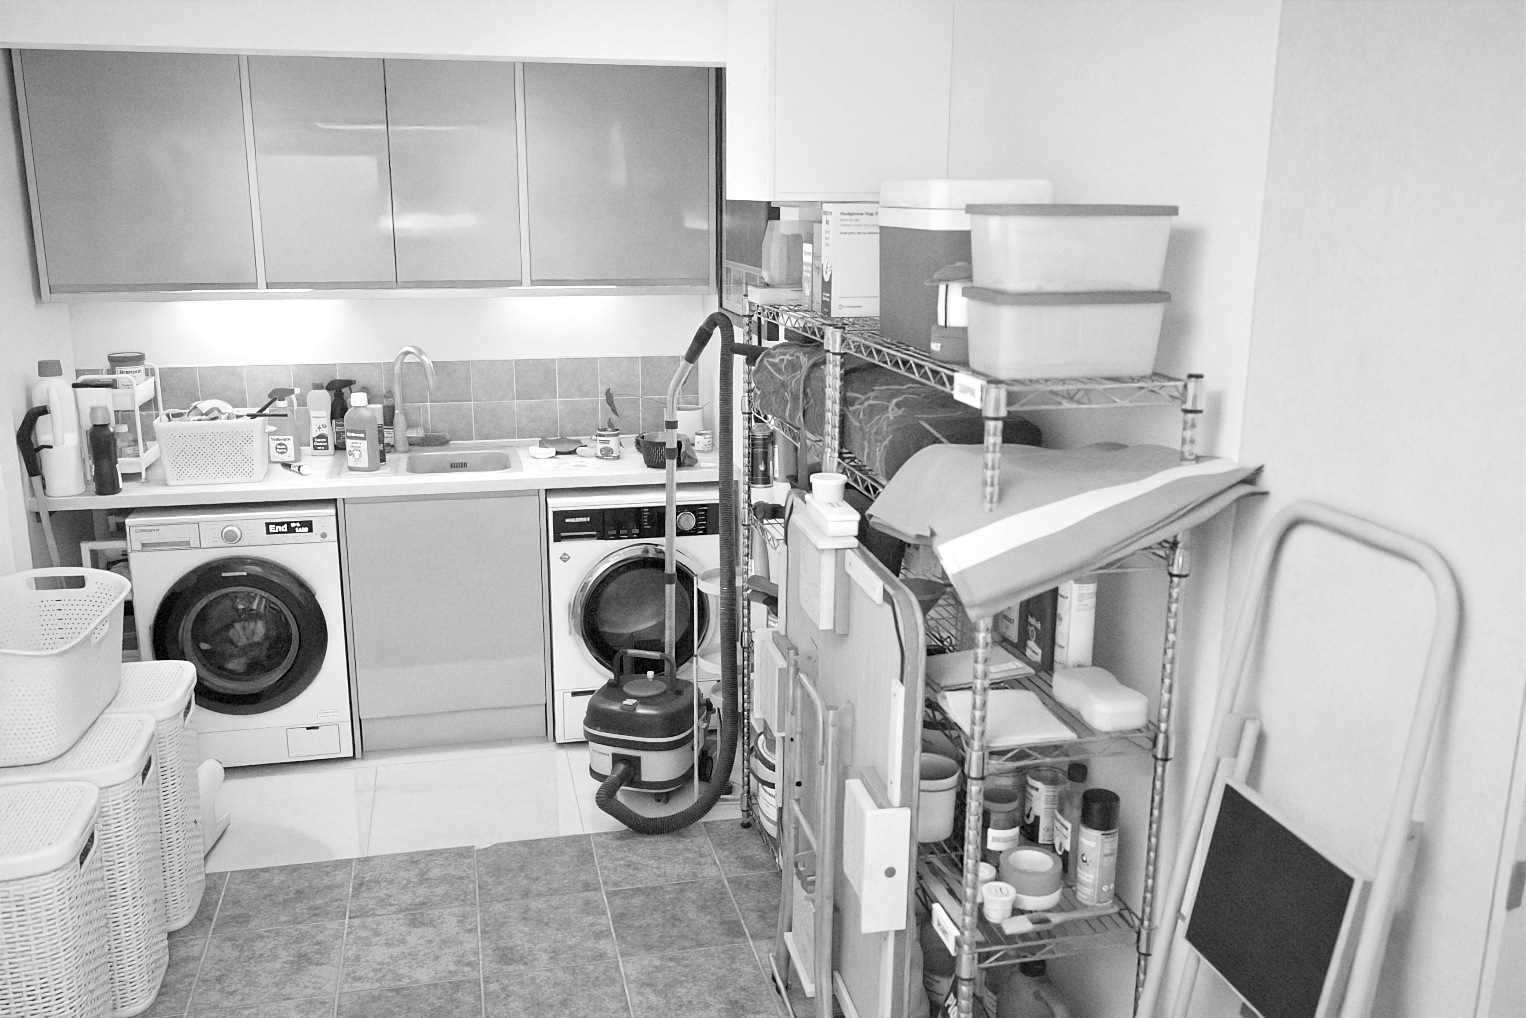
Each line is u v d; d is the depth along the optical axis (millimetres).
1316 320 1794
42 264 3950
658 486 4361
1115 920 2441
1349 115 1709
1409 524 1638
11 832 2496
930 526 1962
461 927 3286
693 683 4061
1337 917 1679
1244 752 1939
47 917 2450
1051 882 2254
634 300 4750
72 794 2651
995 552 1922
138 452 4228
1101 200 2357
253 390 4516
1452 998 1606
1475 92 1500
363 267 4161
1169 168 2132
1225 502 1905
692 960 3151
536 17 3200
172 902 3243
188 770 3264
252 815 3866
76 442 3871
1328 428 1781
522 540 4211
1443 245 1559
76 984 2526
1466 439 1539
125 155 3932
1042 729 2110
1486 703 1529
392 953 3172
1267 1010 1784
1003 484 1987
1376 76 1656
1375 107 1661
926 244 2301
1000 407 1904
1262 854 1831
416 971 3100
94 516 4501
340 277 4153
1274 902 1795
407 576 4153
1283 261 1858
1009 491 1971
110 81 3878
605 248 4320
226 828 3787
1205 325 2054
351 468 4244
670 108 4263
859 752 2448
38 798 2634
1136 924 2363
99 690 3003
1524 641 1470
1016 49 2670
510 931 3269
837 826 2632
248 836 3741
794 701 2795
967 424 2443
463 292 4251
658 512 4224
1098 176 2364
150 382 4211
